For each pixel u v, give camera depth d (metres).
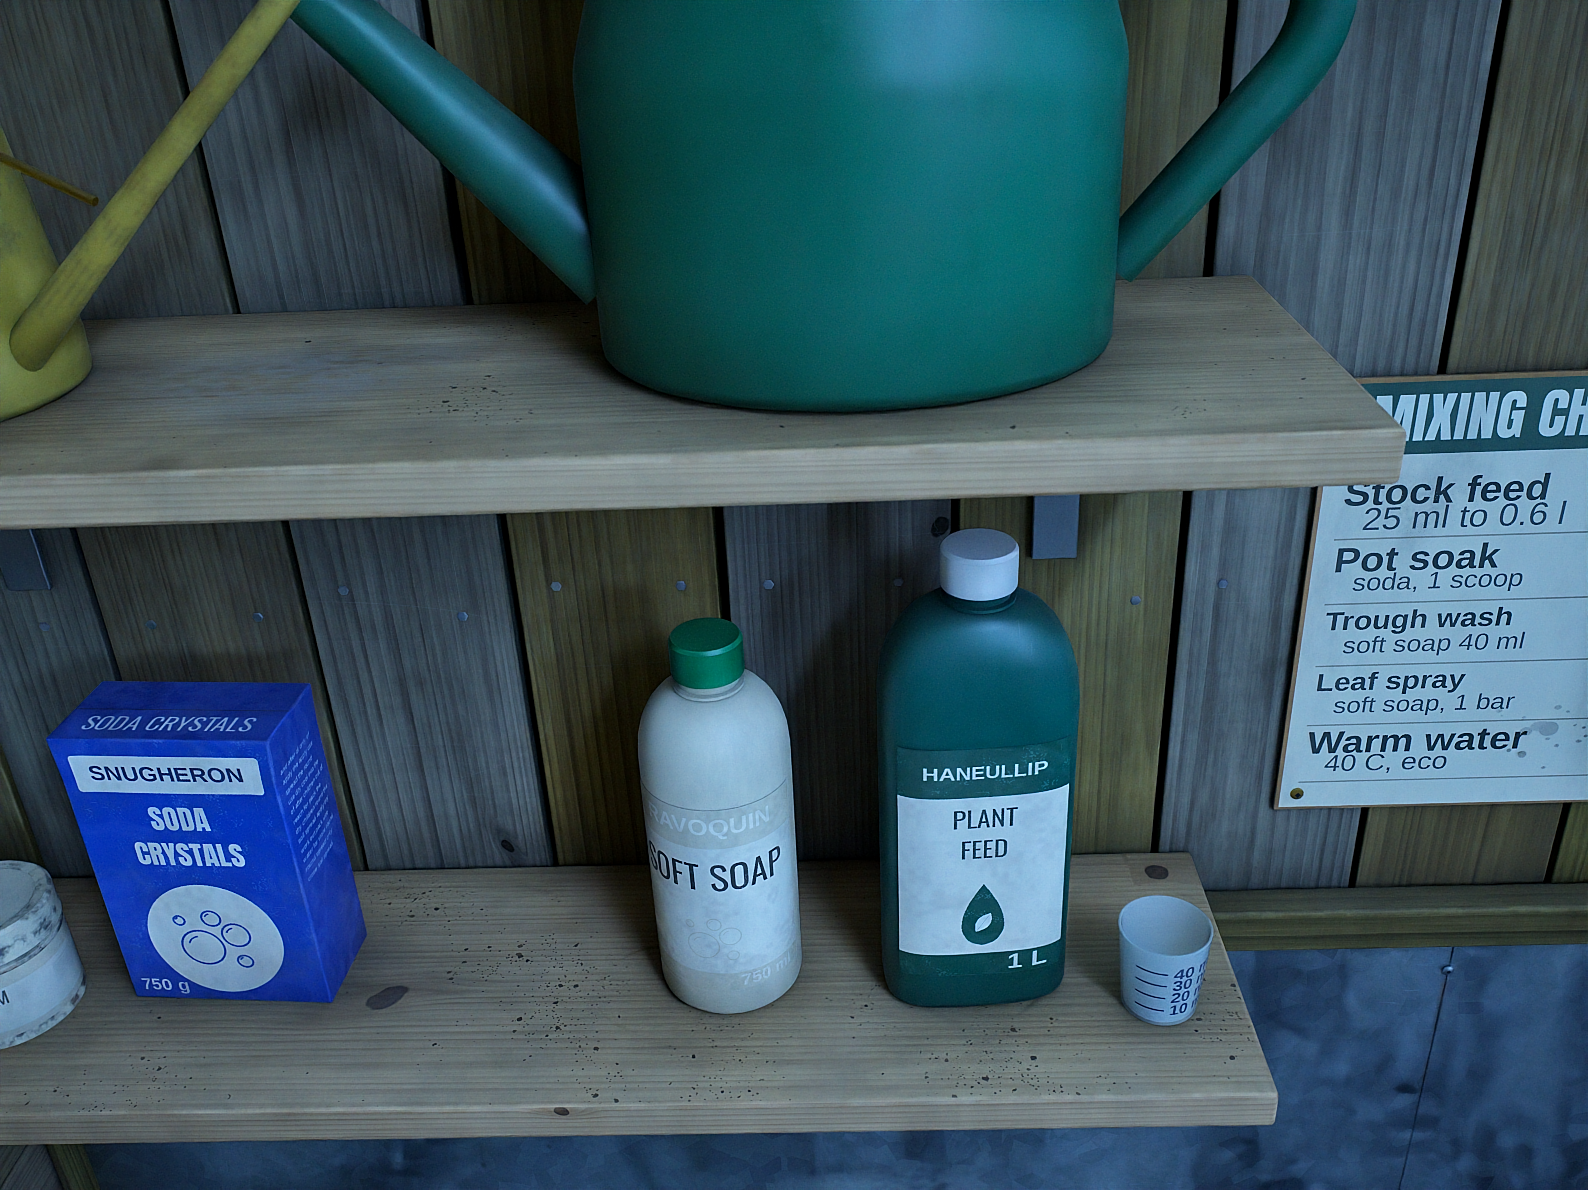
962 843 0.688
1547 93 0.647
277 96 0.659
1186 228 0.679
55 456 0.538
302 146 0.669
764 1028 0.734
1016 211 0.507
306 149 0.670
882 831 0.709
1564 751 0.805
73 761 0.702
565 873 0.853
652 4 0.493
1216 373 0.562
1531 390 0.707
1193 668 0.791
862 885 0.831
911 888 0.703
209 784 0.702
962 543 0.648
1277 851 0.849
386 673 0.804
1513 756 0.807
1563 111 0.651
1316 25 0.523
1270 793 0.829
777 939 0.729
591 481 0.516
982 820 0.682
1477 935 0.842
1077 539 0.750
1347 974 0.871
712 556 0.766
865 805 0.840
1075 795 0.834
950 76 0.479
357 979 0.780
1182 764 0.821
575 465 0.514
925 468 0.511
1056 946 0.728
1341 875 0.856
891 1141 0.946
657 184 0.515
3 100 0.663
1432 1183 0.953
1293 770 0.815
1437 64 0.642
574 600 0.781
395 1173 0.970
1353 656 0.779
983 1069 0.703
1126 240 0.567
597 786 0.839
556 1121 0.698
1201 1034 0.716
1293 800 0.825
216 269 0.698
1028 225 0.512
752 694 0.684
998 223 0.506
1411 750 0.807
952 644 0.644
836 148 0.486
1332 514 0.740
